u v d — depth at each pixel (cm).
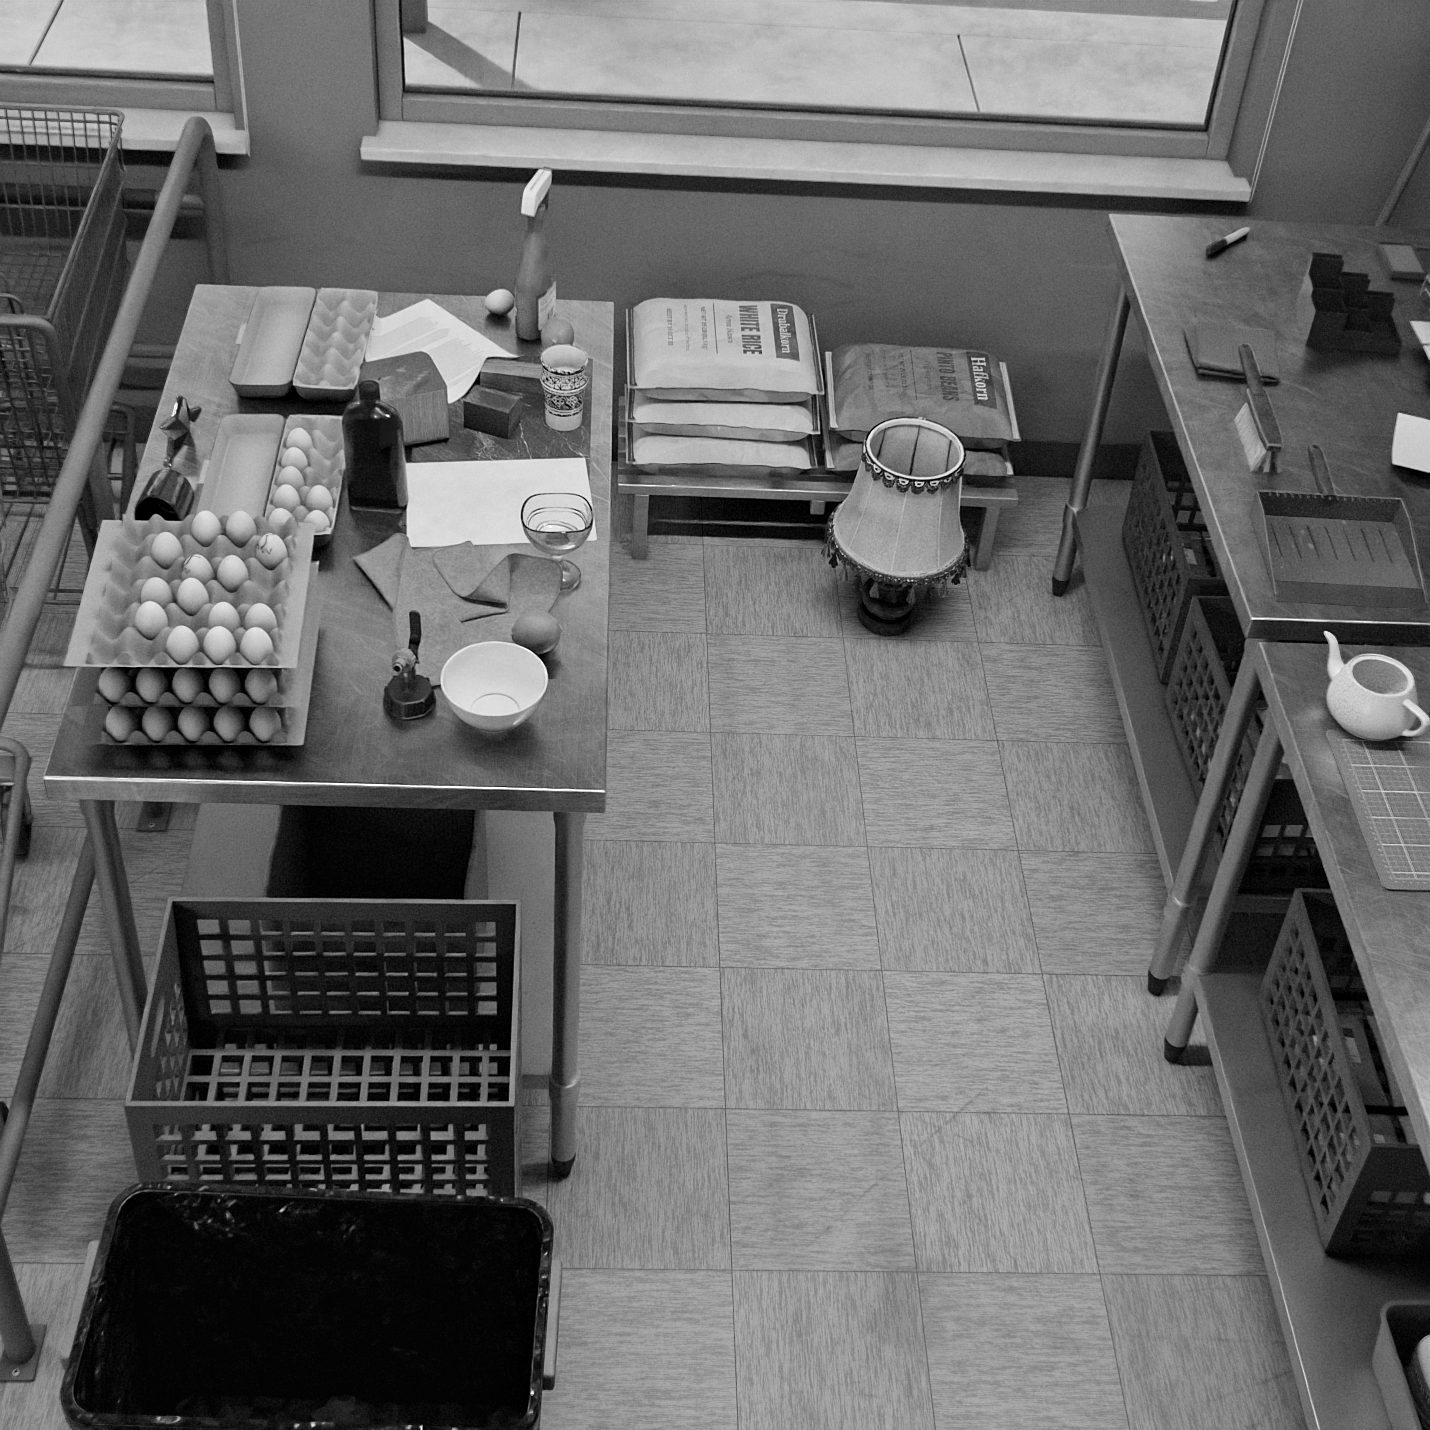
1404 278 383.1
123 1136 328.0
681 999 356.9
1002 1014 359.2
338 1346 251.7
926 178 425.9
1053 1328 313.3
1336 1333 288.5
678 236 438.8
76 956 354.9
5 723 397.0
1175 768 374.3
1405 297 378.1
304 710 270.8
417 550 301.8
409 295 355.2
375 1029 282.4
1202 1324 315.6
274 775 265.1
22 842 366.7
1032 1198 330.8
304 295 348.7
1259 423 332.2
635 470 440.2
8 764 365.7
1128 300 399.9
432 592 293.5
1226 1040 327.1
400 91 422.9
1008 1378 306.5
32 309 408.2
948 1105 343.6
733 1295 313.9
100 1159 324.5
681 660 424.5
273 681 261.7
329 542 302.1
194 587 262.5
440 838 330.2
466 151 419.3
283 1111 242.5
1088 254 444.8
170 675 262.6
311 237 436.1
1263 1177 307.7
